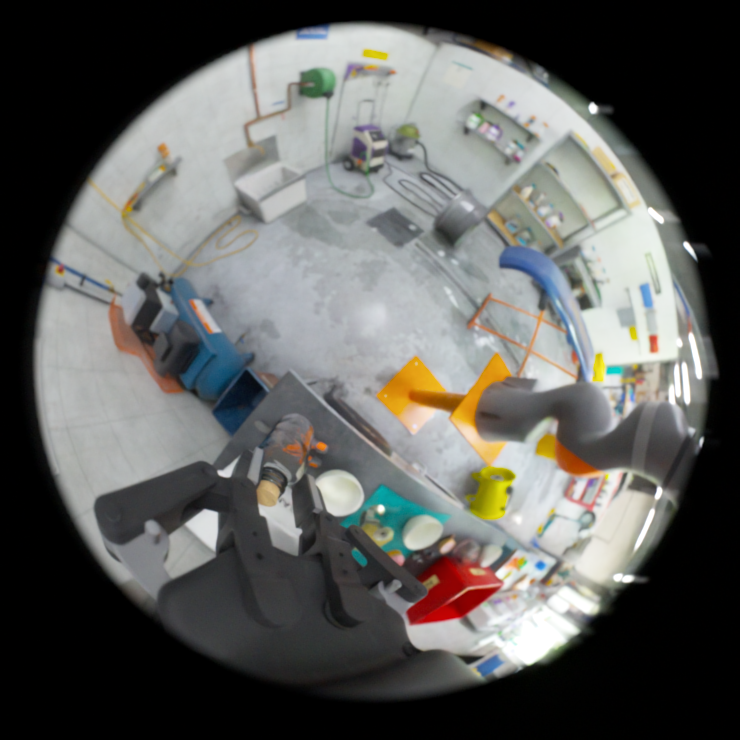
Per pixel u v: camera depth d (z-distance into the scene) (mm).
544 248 1528
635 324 732
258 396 1208
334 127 964
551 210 1076
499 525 1537
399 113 1030
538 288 1911
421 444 1410
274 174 1076
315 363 1311
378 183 1555
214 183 755
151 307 463
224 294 1201
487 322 1630
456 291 1582
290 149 979
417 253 1539
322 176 1441
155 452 338
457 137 1122
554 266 788
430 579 387
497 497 1123
